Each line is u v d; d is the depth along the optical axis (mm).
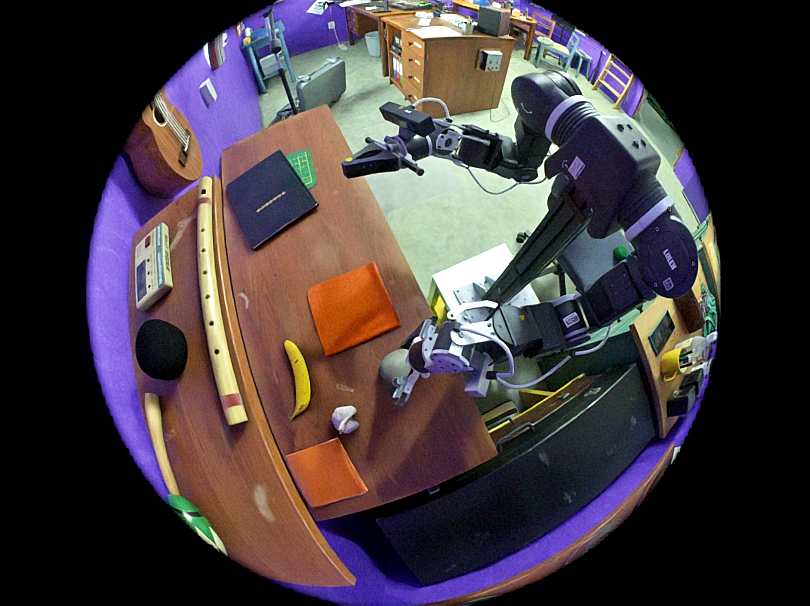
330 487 489
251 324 612
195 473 200
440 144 458
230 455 212
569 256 1025
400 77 1922
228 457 211
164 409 222
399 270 649
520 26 2155
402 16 1408
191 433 216
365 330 601
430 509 522
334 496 481
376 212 701
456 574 442
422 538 493
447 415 546
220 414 225
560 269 1349
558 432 570
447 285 981
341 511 476
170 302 263
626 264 317
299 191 705
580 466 533
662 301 632
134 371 233
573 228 407
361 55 2380
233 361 243
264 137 824
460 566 454
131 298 266
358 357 588
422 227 1598
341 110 1988
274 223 676
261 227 675
